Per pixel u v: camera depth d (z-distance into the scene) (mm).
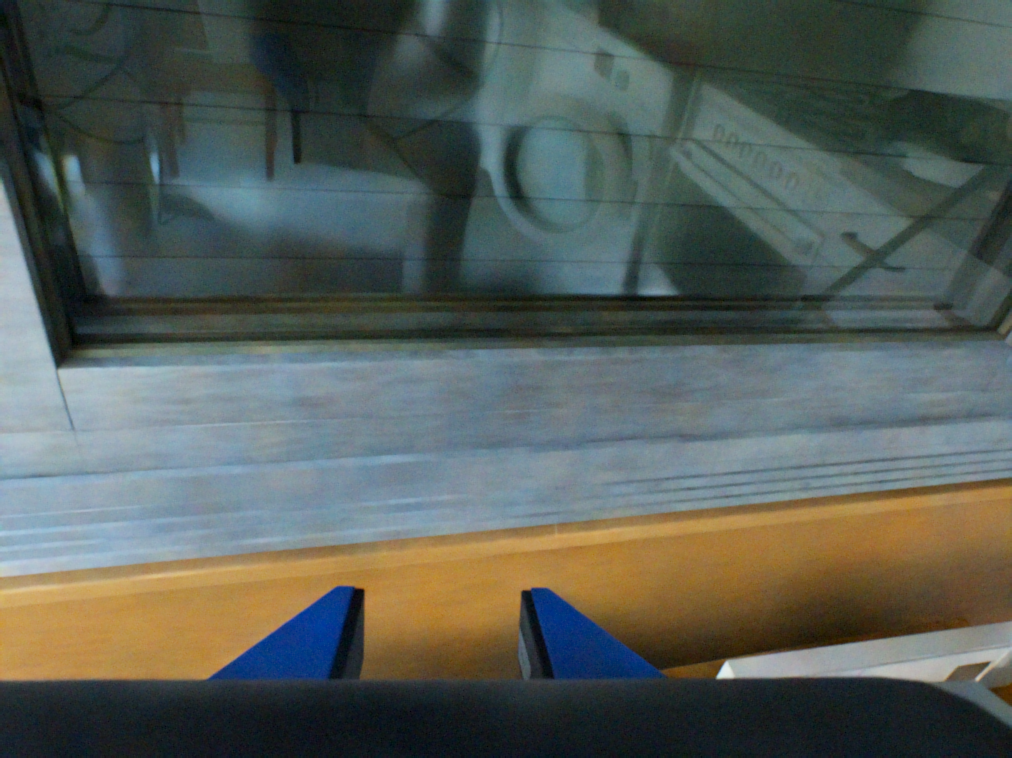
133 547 327
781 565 495
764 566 490
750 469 410
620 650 117
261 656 110
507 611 444
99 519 312
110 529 313
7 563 312
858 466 436
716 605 507
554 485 375
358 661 129
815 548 493
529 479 367
